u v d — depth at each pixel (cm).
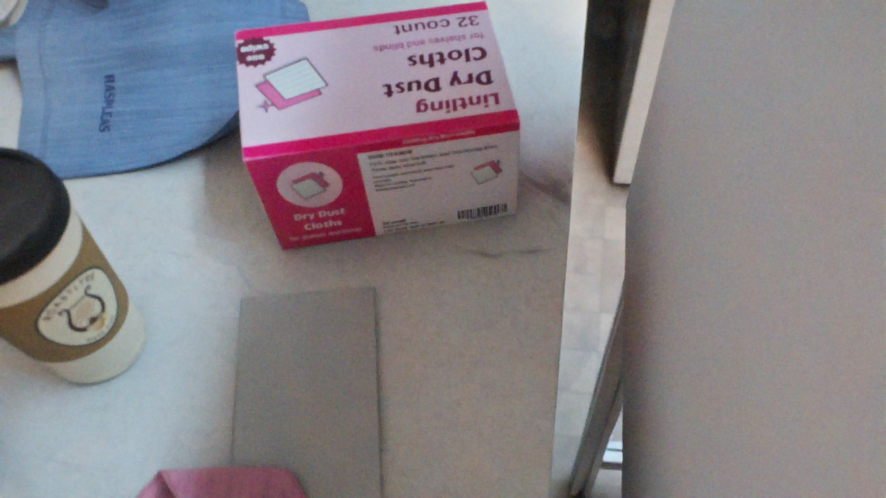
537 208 59.4
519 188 60.3
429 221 57.5
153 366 52.5
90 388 51.6
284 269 56.4
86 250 44.0
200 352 53.0
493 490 48.6
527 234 58.2
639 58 148.4
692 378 38.3
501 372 52.6
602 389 101.9
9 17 68.8
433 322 54.4
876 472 17.9
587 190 182.0
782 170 26.8
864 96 20.4
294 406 50.6
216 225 58.2
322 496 47.7
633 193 69.3
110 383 51.8
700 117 41.9
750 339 28.8
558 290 55.8
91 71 64.2
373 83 51.7
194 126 62.2
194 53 63.7
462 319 54.5
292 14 65.8
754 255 29.3
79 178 60.2
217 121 62.5
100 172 60.1
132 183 60.0
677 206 46.5
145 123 62.5
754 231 29.5
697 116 42.8
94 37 64.5
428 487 48.6
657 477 45.7
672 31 54.6
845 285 20.6
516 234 58.2
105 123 62.4
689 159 44.0
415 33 54.1
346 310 54.2
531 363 52.9
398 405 51.3
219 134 59.8
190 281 55.8
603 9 212.4
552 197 59.9
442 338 53.8
